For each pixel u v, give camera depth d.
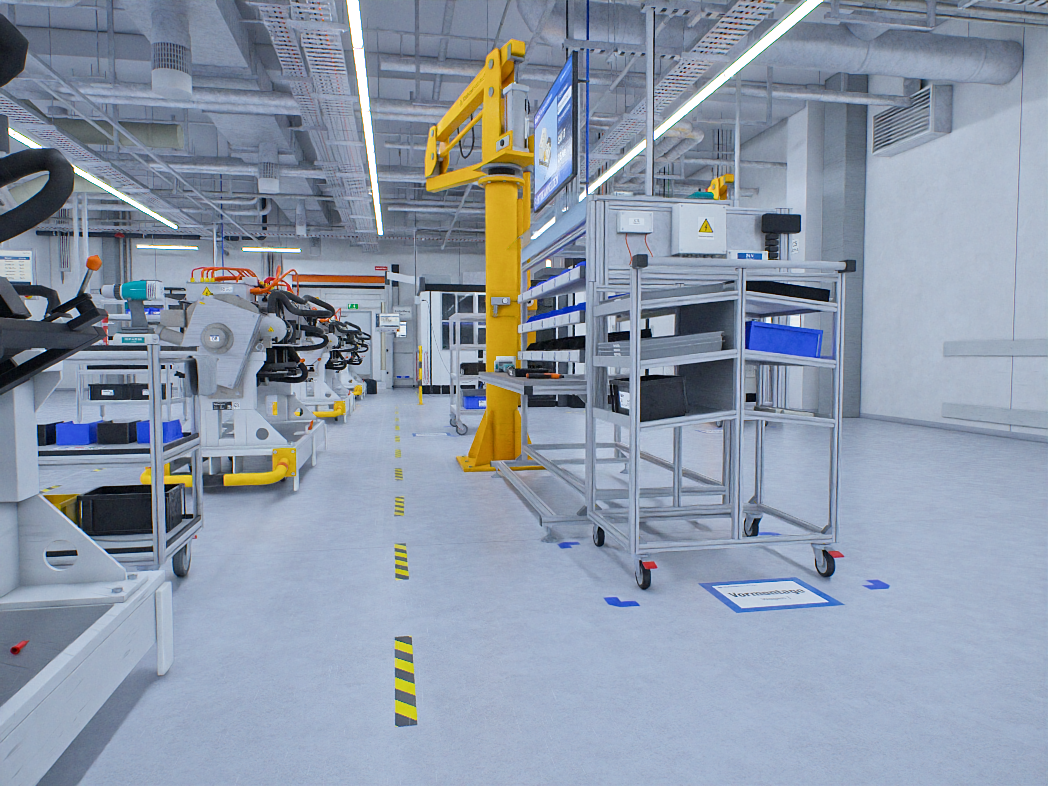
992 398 7.370
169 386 8.471
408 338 17.124
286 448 4.290
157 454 2.319
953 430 7.887
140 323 2.409
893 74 6.938
